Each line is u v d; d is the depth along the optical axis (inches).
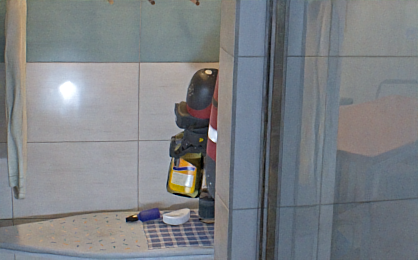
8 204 99.23
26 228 94.19
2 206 99.01
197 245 93.78
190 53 104.03
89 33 99.49
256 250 53.91
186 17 103.16
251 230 53.88
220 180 55.17
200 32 104.04
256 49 52.09
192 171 94.78
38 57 97.87
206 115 88.93
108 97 101.46
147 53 102.24
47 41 97.95
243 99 52.32
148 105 103.28
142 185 104.58
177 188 94.86
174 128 104.84
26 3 96.43
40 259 101.58
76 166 101.41
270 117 51.18
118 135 102.59
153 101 103.41
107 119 101.83
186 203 106.88
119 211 104.10
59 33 98.29
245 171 53.11
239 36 51.61
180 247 92.90
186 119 89.35
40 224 95.87
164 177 105.38
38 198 100.39
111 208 103.69
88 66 100.06
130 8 100.69
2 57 96.42
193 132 90.47
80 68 99.77
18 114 79.24
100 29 99.86
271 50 51.01
